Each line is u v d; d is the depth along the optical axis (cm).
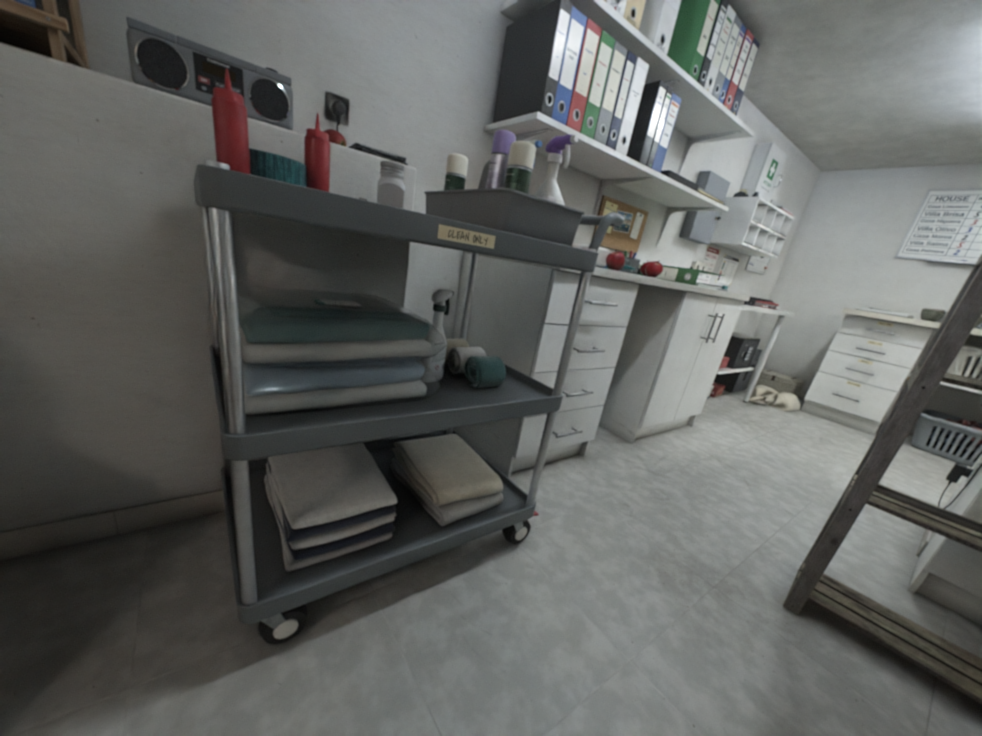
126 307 84.4
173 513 104.8
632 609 103.2
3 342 75.8
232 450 57.4
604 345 156.2
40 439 84.3
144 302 85.8
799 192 339.0
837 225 343.6
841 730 82.0
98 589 84.7
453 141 147.4
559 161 87.8
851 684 92.7
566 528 130.8
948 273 295.1
